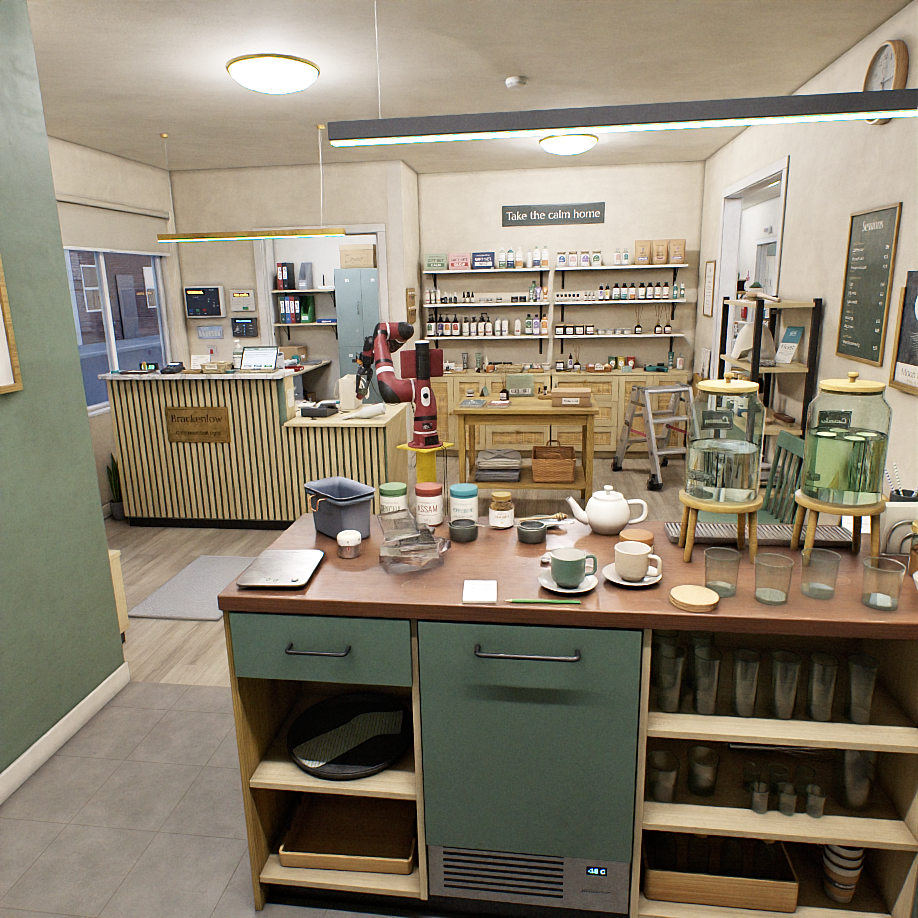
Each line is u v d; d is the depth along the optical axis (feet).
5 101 7.443
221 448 15.229
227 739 8.410
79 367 8.661
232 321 20.142
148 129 14.413
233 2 8.119
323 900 6.167
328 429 14.852
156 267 19.339
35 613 7.955
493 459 15.933
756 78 11.746
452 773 5.419
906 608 4.845
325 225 19.280
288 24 8.839
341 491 6.742
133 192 17.840
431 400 13.217
